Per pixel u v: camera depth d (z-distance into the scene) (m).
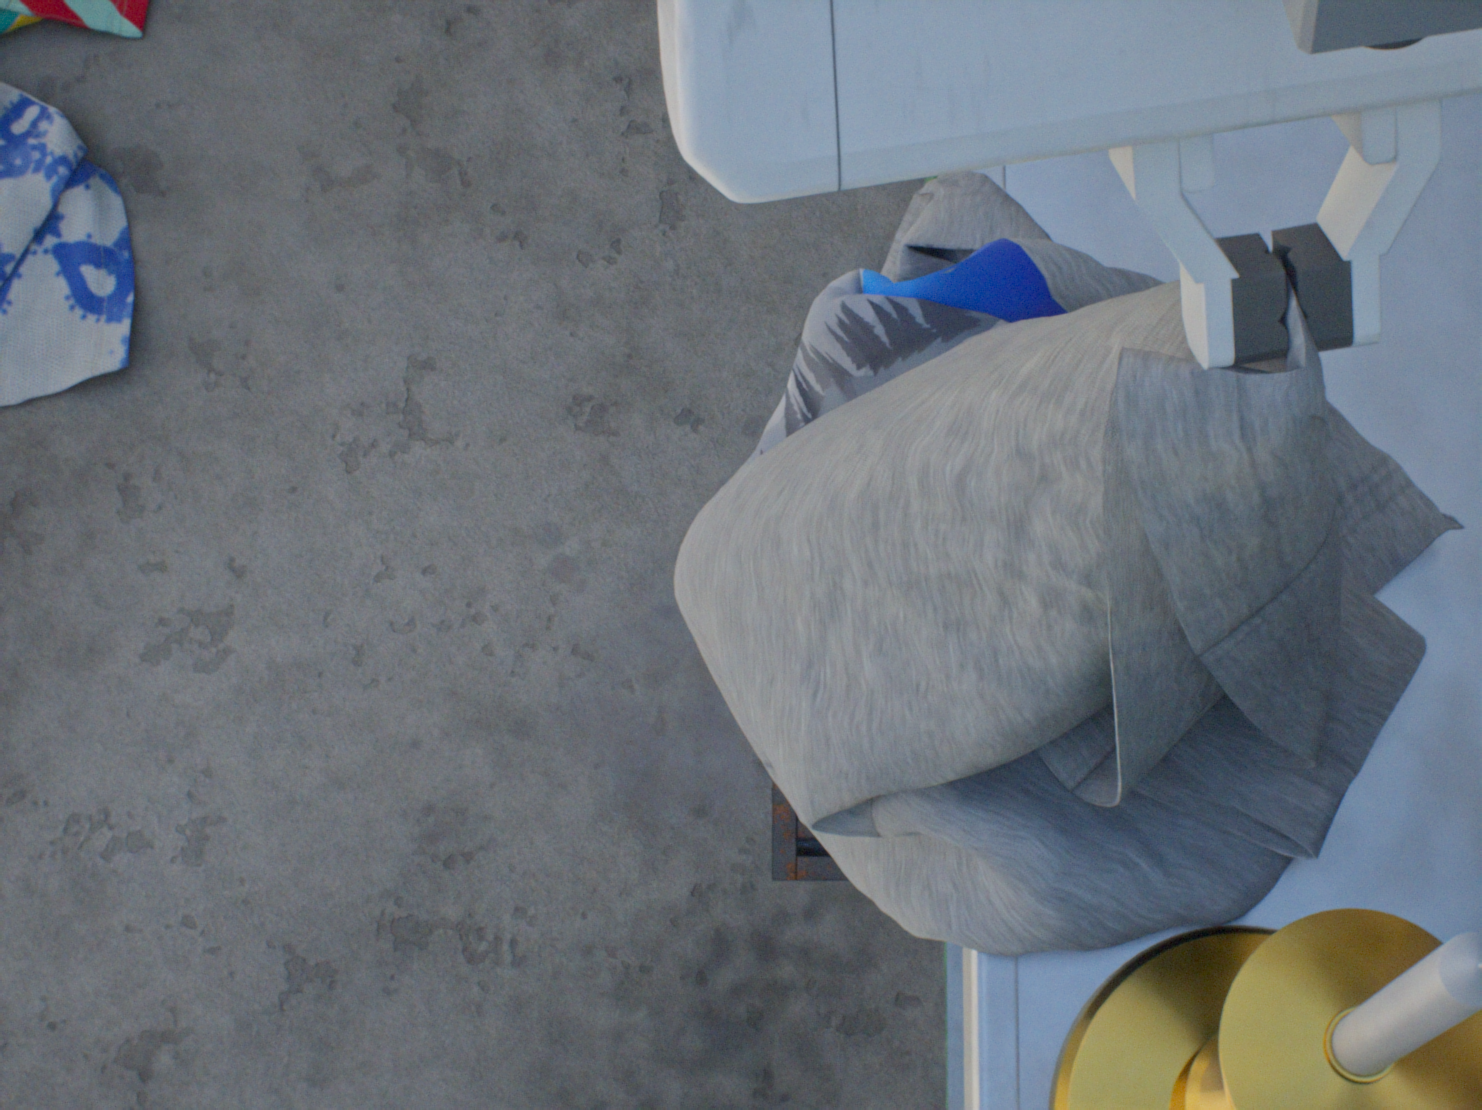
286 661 1.716
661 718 1.711
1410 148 0.585
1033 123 0.565
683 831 1.698
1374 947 0.645
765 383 1.755
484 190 1.779
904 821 0.798
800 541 0.762
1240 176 0.852
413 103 1.790
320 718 1.709
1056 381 0.665
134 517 1.733
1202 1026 0.784
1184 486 0.624
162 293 1.762
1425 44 0.569
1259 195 0.851
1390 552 0.819
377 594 1.725
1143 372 0.608
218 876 1.689
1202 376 0.603
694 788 1.703
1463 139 0.855
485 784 1.702
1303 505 0.650
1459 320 0.843
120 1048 1.668
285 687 1.713
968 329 0.821
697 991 1.678
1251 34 0.564
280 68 1.793
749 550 0.788
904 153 0.565
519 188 1.779
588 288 1.766
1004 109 0.564
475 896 1.688
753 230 1.775
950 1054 1.494
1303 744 0.780
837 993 1.679
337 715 1.710
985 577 0.713
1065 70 0.562
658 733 1.710
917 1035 1.675
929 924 0.808
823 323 0.841
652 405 1.751
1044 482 0.677
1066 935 0.790
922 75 0.559
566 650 1.719
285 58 1.795
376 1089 1.665
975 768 0.768
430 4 1.803
